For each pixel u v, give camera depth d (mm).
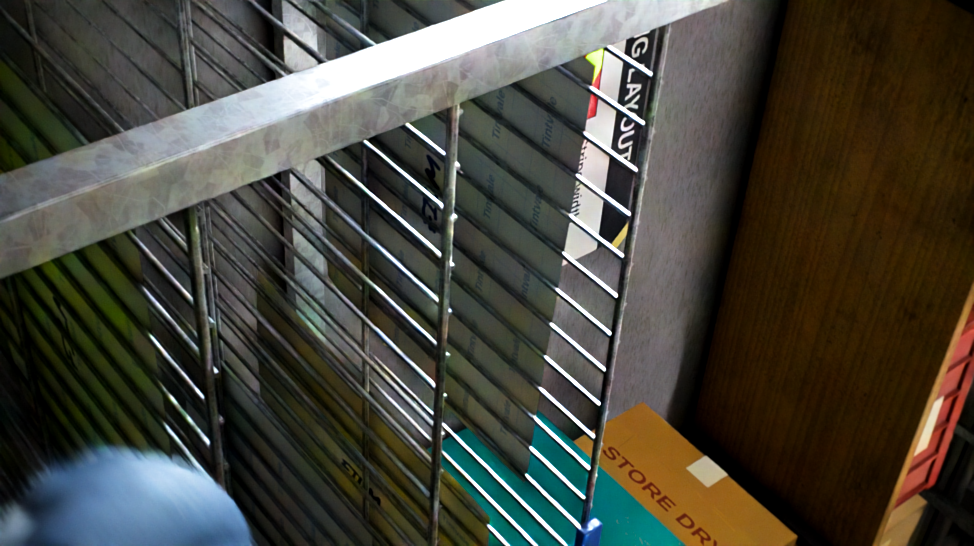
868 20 1845
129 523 83
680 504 2071
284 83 627
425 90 654
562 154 904
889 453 2132
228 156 598
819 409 2224
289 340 1415
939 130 1820
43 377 1022
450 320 1117
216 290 1512
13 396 1450
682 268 2203
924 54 1793
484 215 1013
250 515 1238
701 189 2105
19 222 547
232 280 1563
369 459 1365
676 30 1837
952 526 4090
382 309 1202
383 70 640
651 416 2206
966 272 1875
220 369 1141
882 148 1910
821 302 2125
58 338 939
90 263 805
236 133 595
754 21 1943
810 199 2059
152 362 782
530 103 912
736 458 2453
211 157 592
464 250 1050
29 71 1245
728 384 2390
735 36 1934
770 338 2254
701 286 2276
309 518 1108
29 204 549
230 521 89
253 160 609
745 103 2048
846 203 2004
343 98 623
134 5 1277
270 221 1549
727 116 2037
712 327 2384
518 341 1043
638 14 726
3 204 548
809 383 2219
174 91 1362
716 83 1969
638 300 2170
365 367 1265
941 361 1973
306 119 615
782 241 2143
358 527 1041
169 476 88
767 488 2413
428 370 1184
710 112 2001
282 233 1572
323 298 1623
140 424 849
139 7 1282
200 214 623
